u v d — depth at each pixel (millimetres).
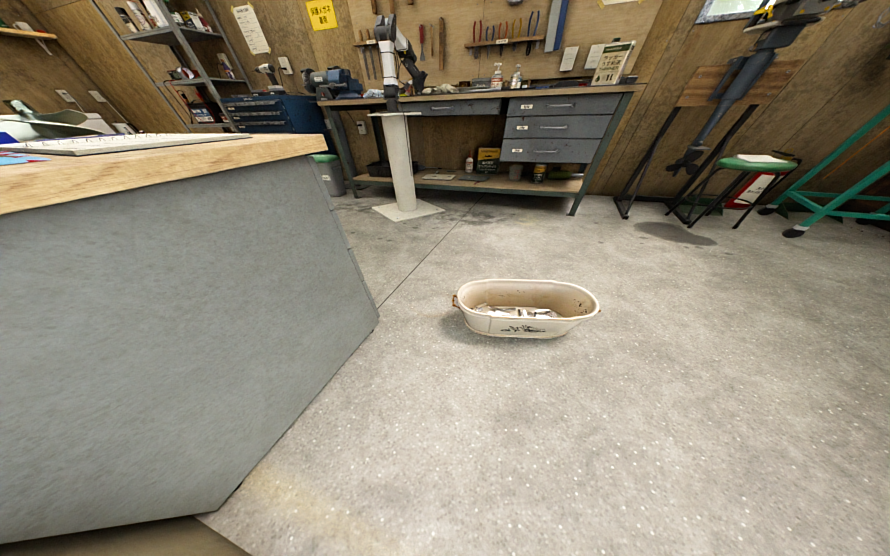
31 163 234
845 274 1090
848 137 1433
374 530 474
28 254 216
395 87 1337
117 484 325
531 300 935
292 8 1786
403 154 1568
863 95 1308
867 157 1469
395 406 670
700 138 1389
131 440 324
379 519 486
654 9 1285
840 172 1551
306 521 487
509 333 836
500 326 787
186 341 348
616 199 1934
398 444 594
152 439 346
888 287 1009
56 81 2695
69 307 245
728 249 1300
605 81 1199
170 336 329
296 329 534
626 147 1795
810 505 483
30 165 223
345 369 770
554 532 464
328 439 607
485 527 472
